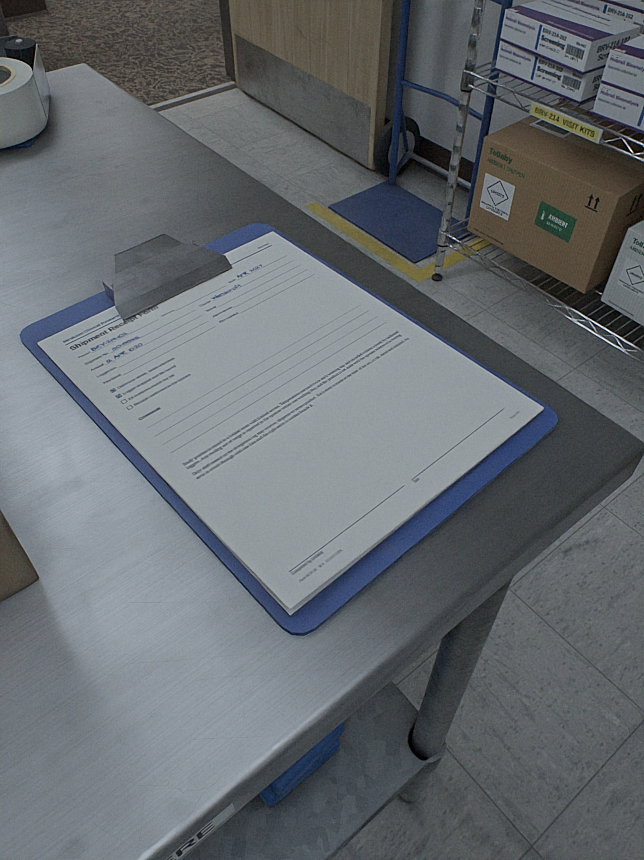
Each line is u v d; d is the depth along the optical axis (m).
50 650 0.337
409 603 0.355
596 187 1.508
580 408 0.449
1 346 0.488
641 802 1.066
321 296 0.518
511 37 1.476
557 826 1.043
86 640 0.341
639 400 1.652
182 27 3.359
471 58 1.526
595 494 0.410
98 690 0.324
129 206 0.616
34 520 0.389
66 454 0.421
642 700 1.171
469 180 2.286
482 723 1.144
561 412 0.446
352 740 0.888
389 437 0.423
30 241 0.578
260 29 2.542
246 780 0.300
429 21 2.118
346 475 0.402
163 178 0.650
